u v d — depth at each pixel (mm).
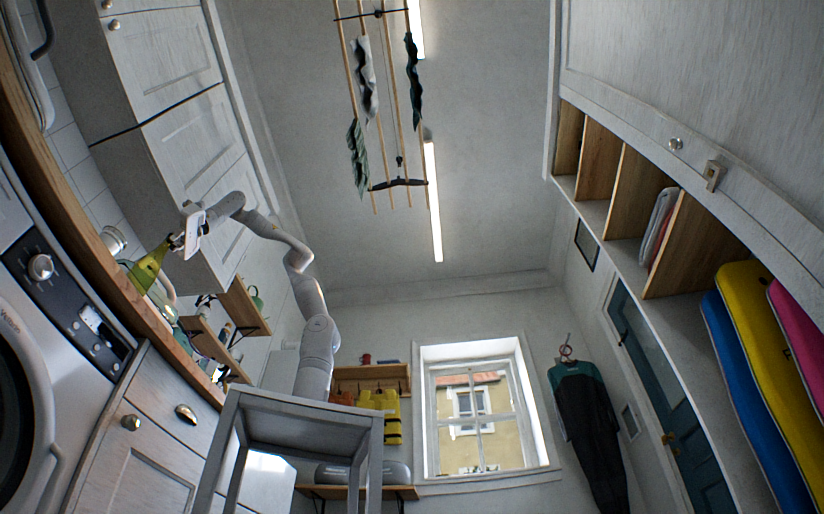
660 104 883
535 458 2380
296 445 795
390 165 2708
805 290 454
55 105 806
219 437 534
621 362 2152
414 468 2196
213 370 1036
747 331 687
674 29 722
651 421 1751
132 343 667
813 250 430
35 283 427
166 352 751
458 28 2040
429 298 3492
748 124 563
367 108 1713
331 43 2085
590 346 2725
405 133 2537
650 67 884
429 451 2548
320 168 2705
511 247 3260
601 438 1968
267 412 620
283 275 2859
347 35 2056
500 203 2946
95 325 564
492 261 3369
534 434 2480
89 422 502
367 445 721
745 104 557
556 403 2213
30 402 361
